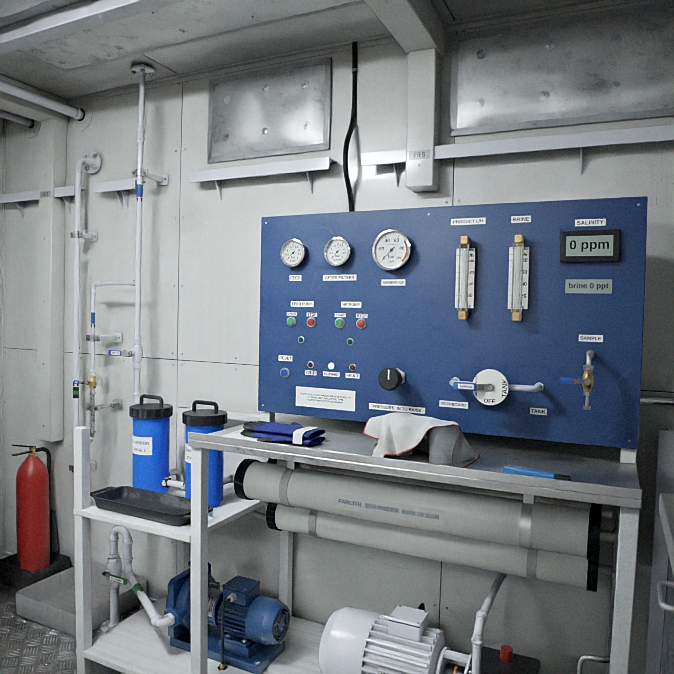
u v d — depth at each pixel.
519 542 1.421
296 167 2.105
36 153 2.790
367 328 1.788
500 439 1.784
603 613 1.763
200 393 2.396
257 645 1.916
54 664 2.024
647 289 1.695
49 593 2.506
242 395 2.308
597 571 1.507
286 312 1.907
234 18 1.855
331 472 1.839
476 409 1.652
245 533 2.319
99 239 2.619
